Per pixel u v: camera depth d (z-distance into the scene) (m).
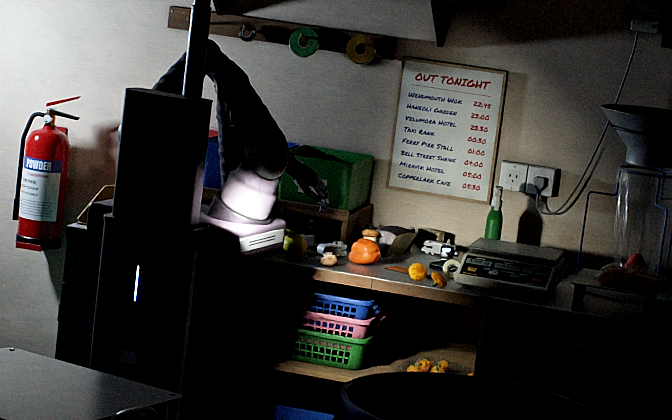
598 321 5.621
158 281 5.189
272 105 6.522
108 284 5.251
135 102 5.185
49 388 3.923
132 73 6.634
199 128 5.140
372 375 4.761
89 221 5.362
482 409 4.882
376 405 4.786
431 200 6.424
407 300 6.470
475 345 6.430
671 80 6.182
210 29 6.527
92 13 6.644
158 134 5.167
